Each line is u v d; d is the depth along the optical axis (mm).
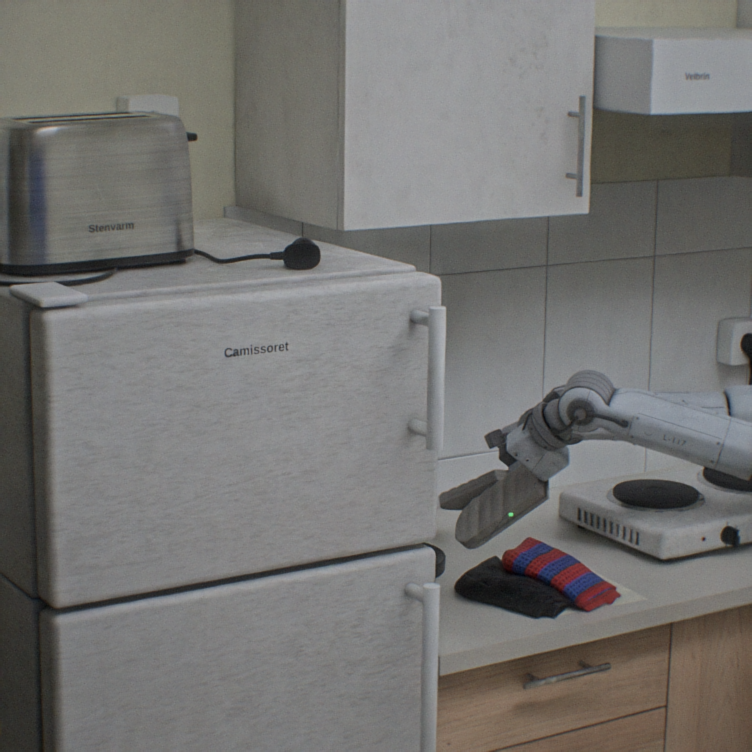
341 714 2415
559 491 3344
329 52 2615
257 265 2401
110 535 2182
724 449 2468
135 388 2161
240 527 2275
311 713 2389
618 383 3401
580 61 2801
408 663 2457
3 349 2204
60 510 2141
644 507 3018
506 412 3275
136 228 2341
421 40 2643
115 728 2237
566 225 3264
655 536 2918
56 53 2704
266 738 2359
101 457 2155
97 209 2308
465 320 3187
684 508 3018
